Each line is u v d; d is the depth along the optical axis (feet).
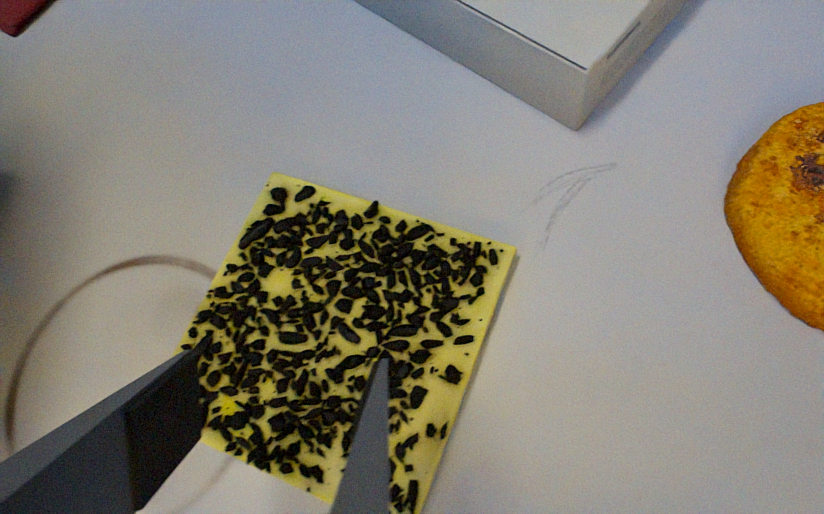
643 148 0.732
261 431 0.640
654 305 0.659
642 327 0.652
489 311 0.655
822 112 0.674
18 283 0.789
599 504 0.594
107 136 0.861
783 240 0.625
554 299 0.677
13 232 0.821
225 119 0.841
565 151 0.746
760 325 0.635
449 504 0.613
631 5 0.674
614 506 0.591
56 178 0.846
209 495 0.650
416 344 0.653
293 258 0.707
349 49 0.857
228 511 0.641
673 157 0.722
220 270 0.722
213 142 0.829
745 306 0.645
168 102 0.868
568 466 0.611
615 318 0.660
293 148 0.807
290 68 0.859
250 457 0.628
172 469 0.458
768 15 0.779
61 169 0.850
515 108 0.780
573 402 0.633
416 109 0.802
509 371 0.654
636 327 0.653
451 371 0.630
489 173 0.750
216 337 0.690
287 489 0.641
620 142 0.740
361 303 0.680
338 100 0.826
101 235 0.798
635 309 0.660
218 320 0.690
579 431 0.622
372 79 0.831
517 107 0.780
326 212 0.726
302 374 0.652
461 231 0.696
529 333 0.667
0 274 0.798
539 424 0.630
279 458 0.624
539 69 0.703
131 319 0.744
